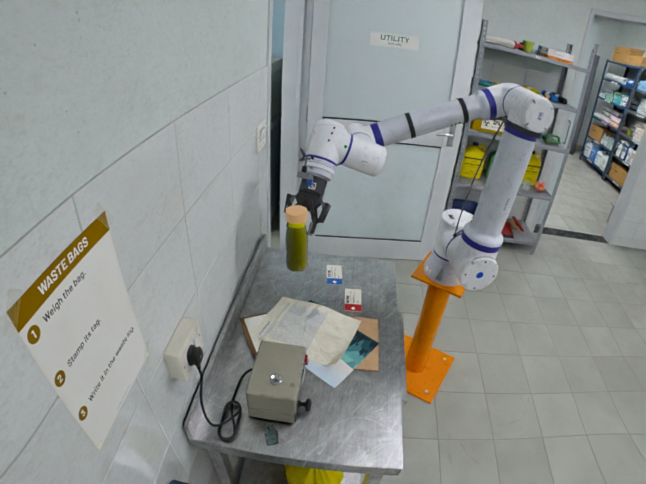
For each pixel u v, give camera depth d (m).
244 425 0.880
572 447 1.584
